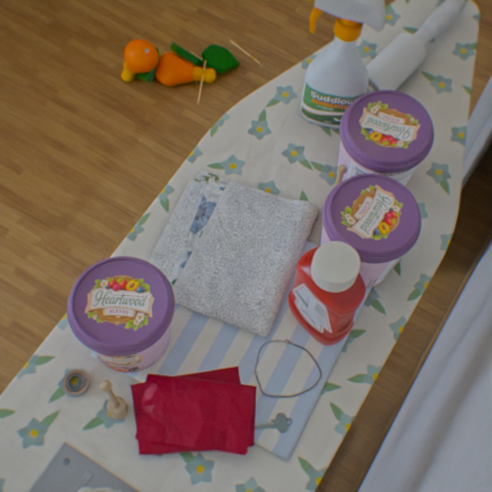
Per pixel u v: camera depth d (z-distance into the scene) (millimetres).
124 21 2228
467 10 1153
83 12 2235
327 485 1683
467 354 1110
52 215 1947
